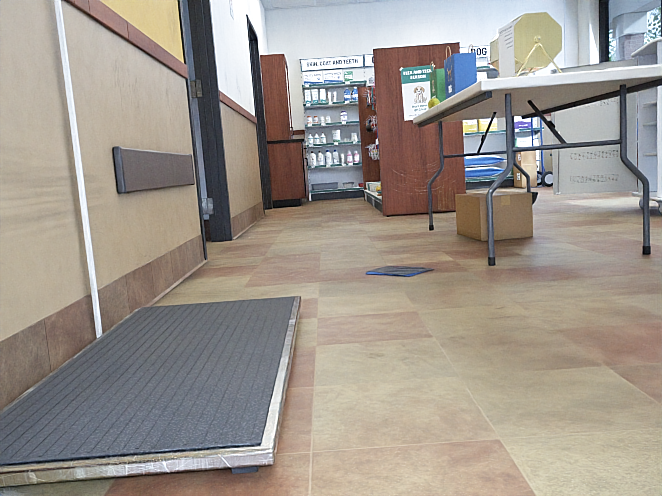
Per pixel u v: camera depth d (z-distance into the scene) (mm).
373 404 1203
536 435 1023
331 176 9269
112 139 2081
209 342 1525
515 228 3416
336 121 9170
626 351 1410
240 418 1035
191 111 3328
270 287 2498
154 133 2606
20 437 1031
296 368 1454
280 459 1003
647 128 4396
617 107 4480
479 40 9101
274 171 7875
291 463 986
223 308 1898
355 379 1350
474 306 1932
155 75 2694
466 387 1257
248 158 5799
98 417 1091
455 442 1018
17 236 1401
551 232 3564
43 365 1474
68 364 1429
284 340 1496
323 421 1139
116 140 2120
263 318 1734
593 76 2378
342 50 9104
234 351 1432
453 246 3286
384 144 5338
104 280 1909
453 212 5364
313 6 9000
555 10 9058
